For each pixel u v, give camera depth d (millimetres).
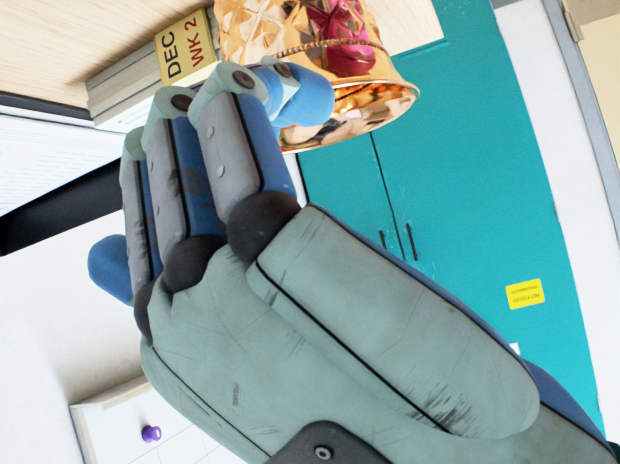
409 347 71
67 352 752
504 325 1619
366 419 75
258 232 73
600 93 1810
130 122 360
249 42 192
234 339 77
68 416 717
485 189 1635
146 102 332
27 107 356
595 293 1838
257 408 81
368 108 246
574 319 1533
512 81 1589
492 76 1613
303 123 117
